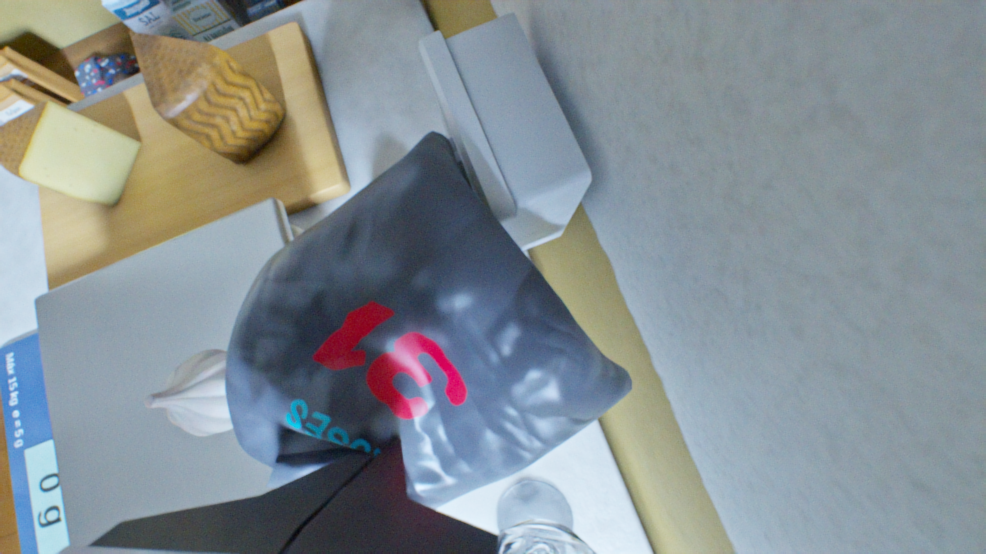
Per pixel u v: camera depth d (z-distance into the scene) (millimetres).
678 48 68
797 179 55
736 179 67
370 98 376
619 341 184
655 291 120
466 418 114
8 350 286
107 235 356
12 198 402
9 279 385
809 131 50
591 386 106
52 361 256
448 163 104
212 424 205
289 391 103
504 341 96
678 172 83
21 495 266
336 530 61
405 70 378
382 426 103
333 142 353
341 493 75
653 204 100
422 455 121
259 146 343
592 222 154
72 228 361
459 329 95
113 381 249
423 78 374
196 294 253
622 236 129
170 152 364
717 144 68
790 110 52
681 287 102
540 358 98
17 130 290
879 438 58
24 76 768
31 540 259
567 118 136
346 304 95
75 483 240
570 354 101
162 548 58
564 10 105
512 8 147
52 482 264
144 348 250
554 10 111
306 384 103
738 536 129
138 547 58
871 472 62
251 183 349
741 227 70
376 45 386
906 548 60
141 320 254
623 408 232
